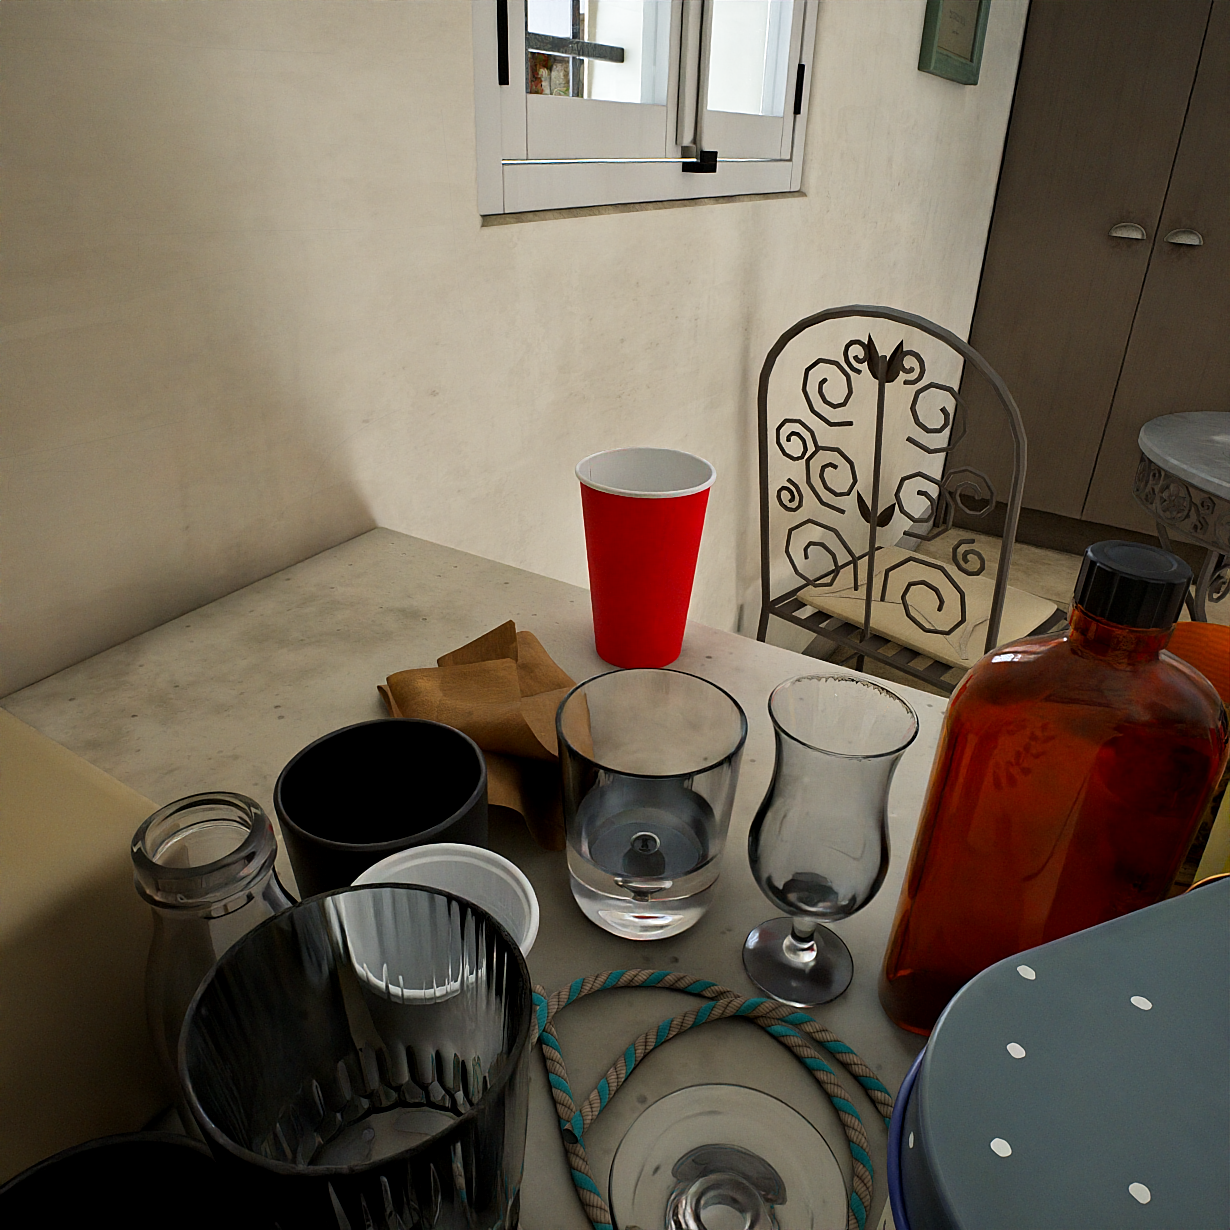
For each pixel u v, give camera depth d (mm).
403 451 821
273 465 700
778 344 1352
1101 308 2687
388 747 405
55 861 263
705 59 1069
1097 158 2535
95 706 553
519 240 878
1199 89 2343
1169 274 2558
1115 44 2399
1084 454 2880
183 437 625
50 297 521
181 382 612
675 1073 349
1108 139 2501
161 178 559
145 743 523
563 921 417
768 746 541
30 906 252
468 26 742
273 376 677
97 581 598
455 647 631
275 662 606
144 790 486
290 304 671
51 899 256
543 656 575
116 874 273
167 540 637
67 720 539
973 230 2583
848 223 1663
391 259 744
